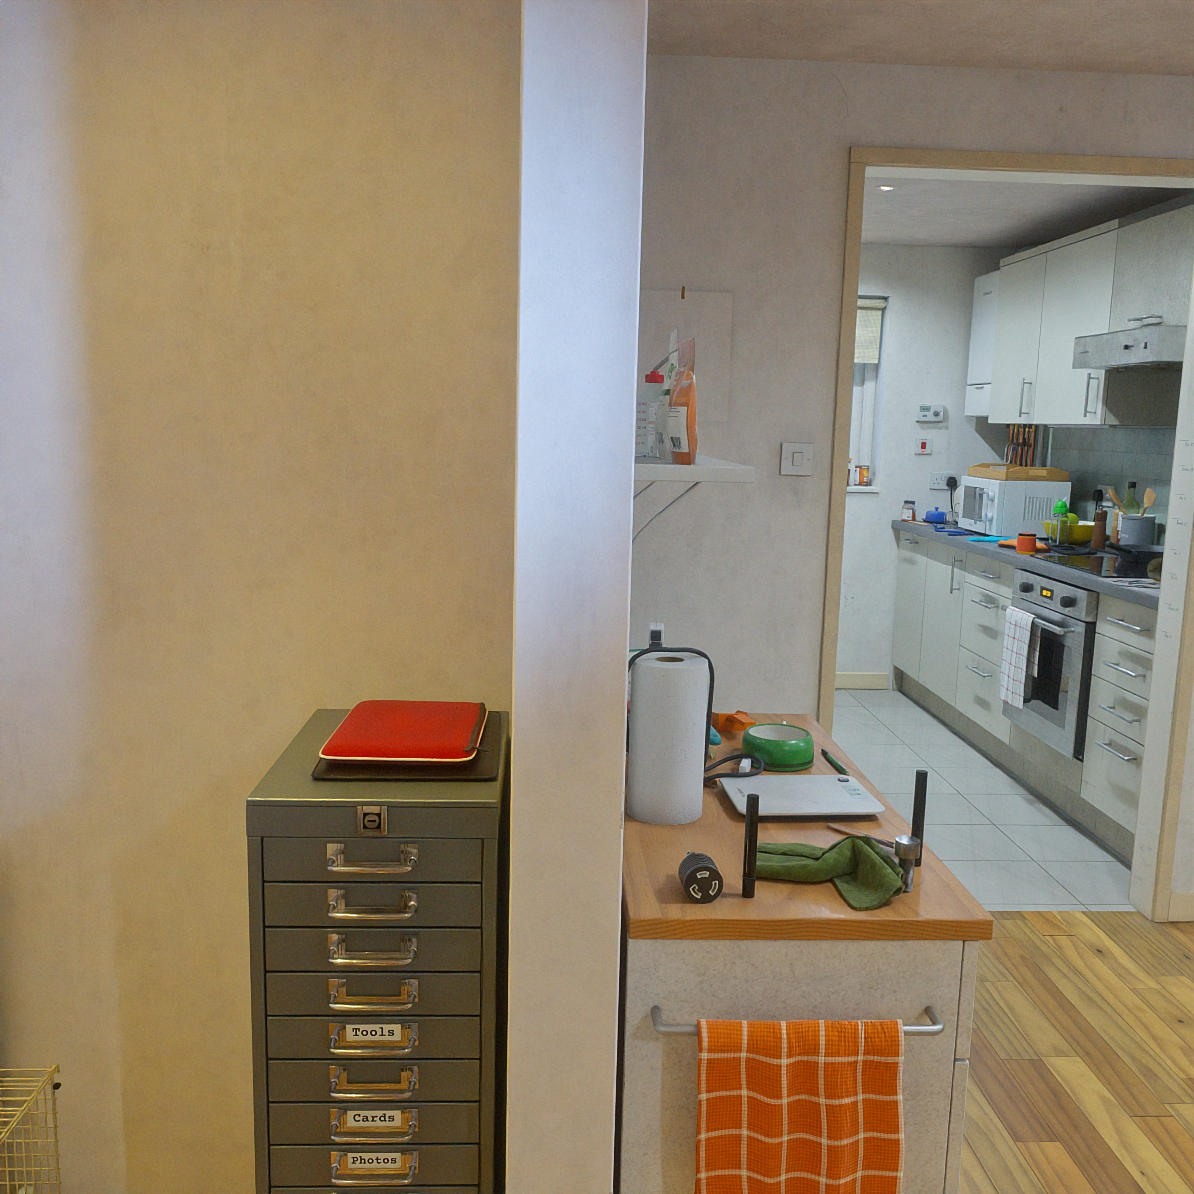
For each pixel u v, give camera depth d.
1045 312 4.769
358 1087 1.303
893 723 5.346
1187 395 3.109
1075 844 3.838
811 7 2.482
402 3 1.507
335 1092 1.276
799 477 3.007
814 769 1.885
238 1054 1.729
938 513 5.726
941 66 2.860
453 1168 1.328
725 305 2.928
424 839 1.264
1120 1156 2.188
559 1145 1.246
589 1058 1.231
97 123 1.513
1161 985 2.870
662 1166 1.366
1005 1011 2.723
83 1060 1.719
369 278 1.560
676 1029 1.286
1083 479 5.082
